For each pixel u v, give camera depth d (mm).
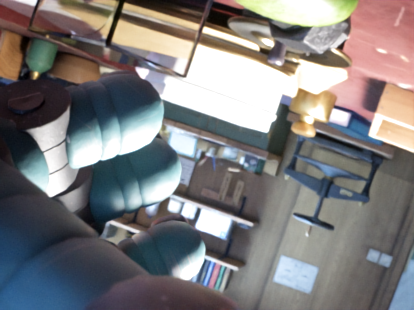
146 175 115
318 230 4707
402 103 592
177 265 126
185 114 4058
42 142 90
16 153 86
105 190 113
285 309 4847
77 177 110
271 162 4561
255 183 4733
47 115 90
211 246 4870
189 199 4686
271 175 4702
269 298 4855
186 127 4048
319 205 4293
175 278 51
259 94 786
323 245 4718
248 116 792
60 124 91
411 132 843
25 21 1052
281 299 4840
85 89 97
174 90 742
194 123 4058
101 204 114
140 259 124
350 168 4592
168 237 126
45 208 52
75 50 1270
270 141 4027
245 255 4834
